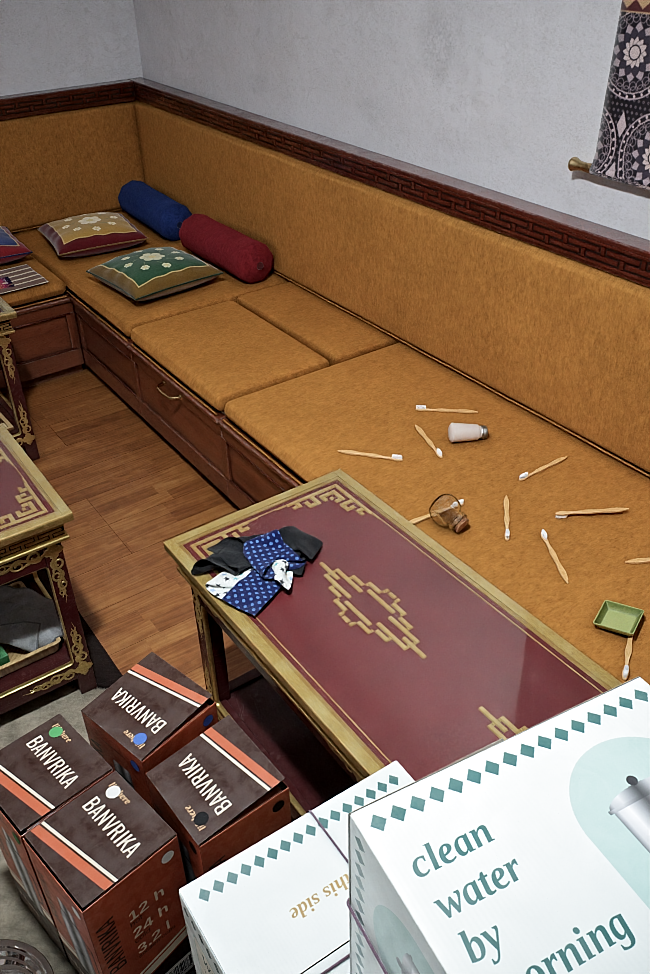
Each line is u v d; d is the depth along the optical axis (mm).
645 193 2159
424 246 2750
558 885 585
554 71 2255
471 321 2689
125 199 4150
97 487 3136
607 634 1853
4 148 3891
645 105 2046
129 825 1504
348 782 1949
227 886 886
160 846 1471
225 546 1849
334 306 3316
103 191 4245
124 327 3256
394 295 2969
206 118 3650
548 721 699
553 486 2306
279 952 830
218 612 1810
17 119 3886
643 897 576
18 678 2226
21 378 3692
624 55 2048
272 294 3426
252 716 2109
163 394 3015
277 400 2727
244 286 3508
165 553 2818
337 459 2438
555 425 2549
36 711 2276
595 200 2289
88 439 3411
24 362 3665
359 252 3049
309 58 3084
